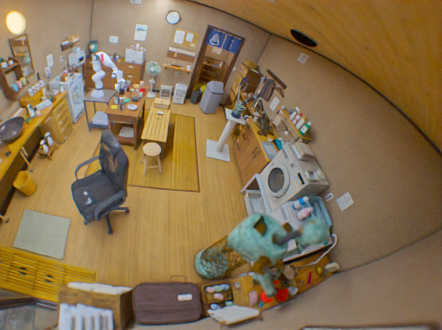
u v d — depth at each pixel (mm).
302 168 1677
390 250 849
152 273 1497
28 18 746
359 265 1103
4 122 875
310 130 2098
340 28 554
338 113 1660
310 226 655
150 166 2447
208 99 3750
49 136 1816
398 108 927
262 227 953
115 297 669
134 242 1650
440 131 404
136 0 2116
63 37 1562
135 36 2737
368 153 1272
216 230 2156
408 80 404
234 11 2112
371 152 1238
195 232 2032
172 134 3108
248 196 2772
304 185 1567
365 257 1072
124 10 2213
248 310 839
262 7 1070
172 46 3118
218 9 2595
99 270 1263
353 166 1436
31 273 805
